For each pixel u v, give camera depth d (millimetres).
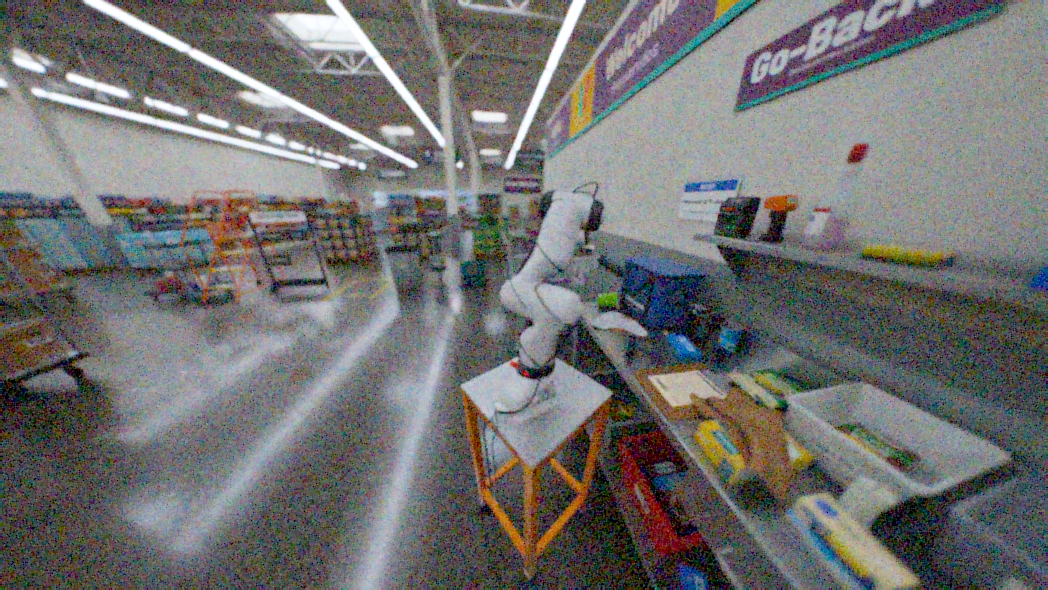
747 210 798
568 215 622
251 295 3781
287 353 2281
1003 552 272
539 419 683
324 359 2217
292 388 1834
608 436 1182
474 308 3448
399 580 867
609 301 1333
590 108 2326
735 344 934
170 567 836
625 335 1088
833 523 354
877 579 291
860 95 586
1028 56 369
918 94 493
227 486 1133
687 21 1104
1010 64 386
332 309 3316
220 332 2614
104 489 1063
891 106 535
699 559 782
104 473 1131
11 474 1082
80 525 923
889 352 567
